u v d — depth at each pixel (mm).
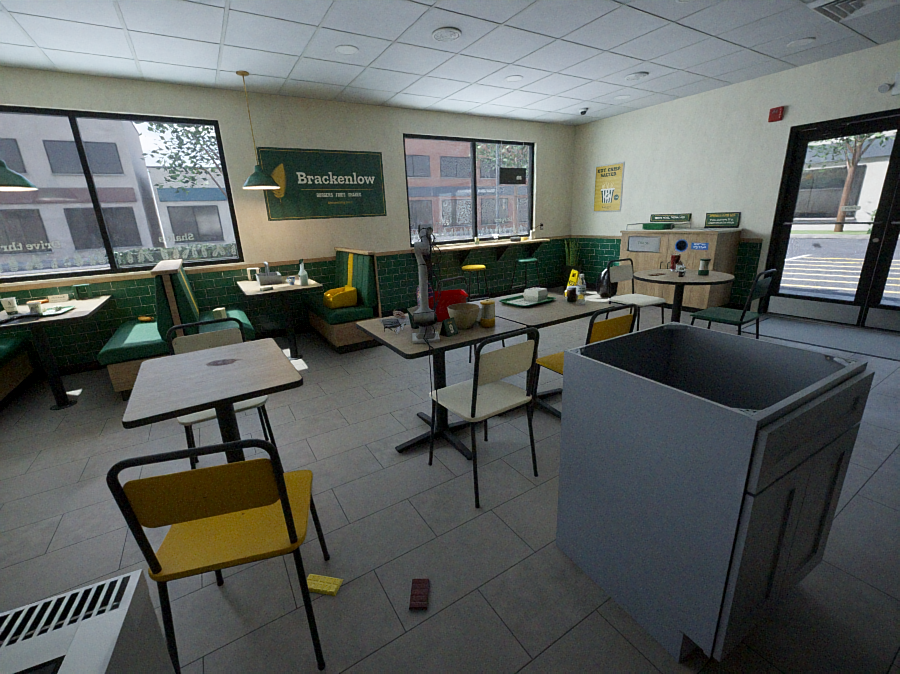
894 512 1761
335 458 2357
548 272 7148
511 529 1766
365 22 2862
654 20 3039
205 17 2691
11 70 3338
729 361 1536
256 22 2790
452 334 2098
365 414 2872
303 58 3438
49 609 497
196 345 2250
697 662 1220
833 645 1249
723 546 1036
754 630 1304
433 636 1331
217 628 1391
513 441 2446
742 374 1503
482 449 2378
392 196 5319
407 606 1438
